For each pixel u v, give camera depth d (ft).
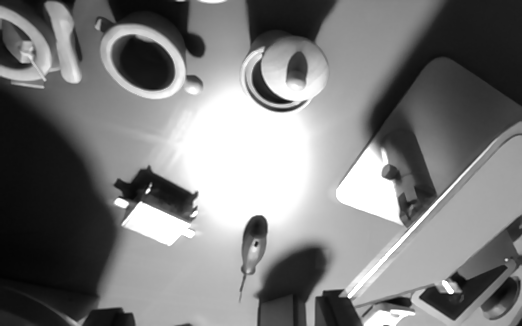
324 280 1.960
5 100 1.153
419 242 1.169
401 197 1.217
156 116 1.250
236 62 1.168
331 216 1.660
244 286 1.832
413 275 1.419
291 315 1.923
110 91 1.177
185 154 1.359
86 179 1.375
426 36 1.191
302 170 1.474
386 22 1.147
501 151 0.951
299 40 0.990
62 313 1.522
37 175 1.338
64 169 1.336
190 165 1.393
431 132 1.413
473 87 1.312
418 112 1.349
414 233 1.098
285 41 0.986
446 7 1.141
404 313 2.226
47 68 1.000
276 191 1.527
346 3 1.097
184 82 1.061
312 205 1.603
